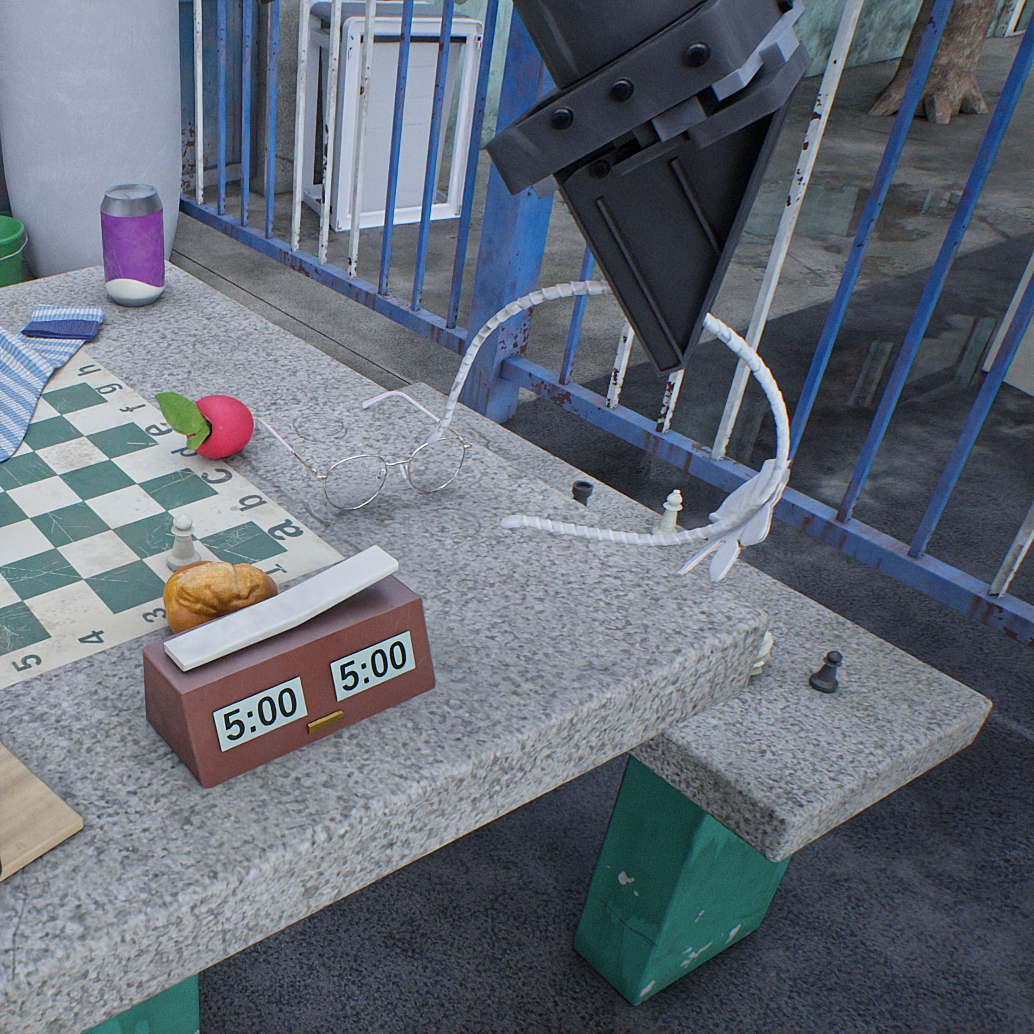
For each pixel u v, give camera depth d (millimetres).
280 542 818
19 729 668
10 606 767
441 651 711
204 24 3429
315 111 3595
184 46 3442
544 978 1327
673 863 1157
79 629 743
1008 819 1494
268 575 785
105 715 675
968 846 1460
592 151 368
